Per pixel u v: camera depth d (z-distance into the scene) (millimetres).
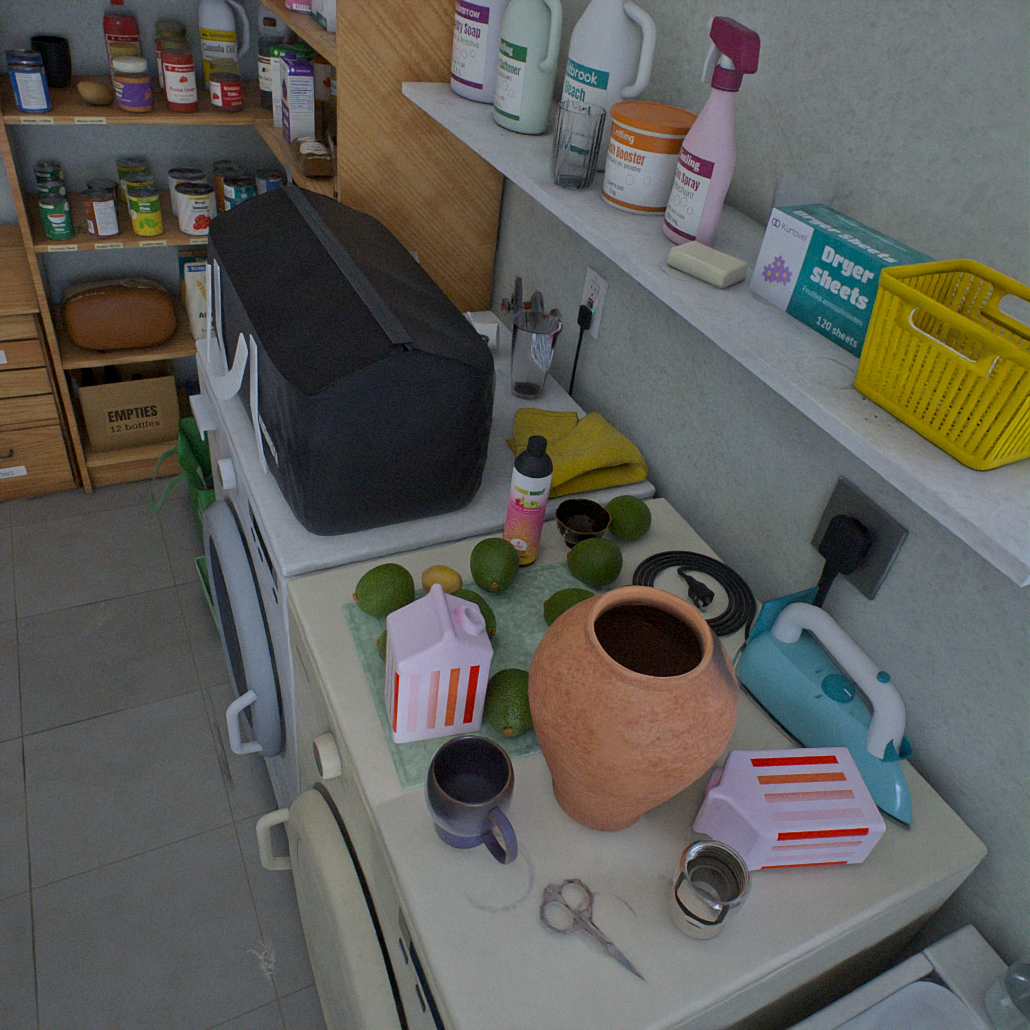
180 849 1829
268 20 2178
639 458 1411
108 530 2568
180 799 1919
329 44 1591
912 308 721
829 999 1096
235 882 1789
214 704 2130
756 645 1076
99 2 2263
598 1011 773
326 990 1259
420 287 1319
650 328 1430
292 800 1615
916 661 1059
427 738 970
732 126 968
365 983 982
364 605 1080
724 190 995
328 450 1117
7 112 2015
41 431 2529
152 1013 1580
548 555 1258
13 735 1991
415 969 848
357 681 1030
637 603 853
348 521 1210
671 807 949
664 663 939
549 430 1499
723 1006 828
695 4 1190
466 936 810
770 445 1222
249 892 1777
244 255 1330
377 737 972
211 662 2230
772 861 888
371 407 1104
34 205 2387
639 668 953
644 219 1109
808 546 1191
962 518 664
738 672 1098
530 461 1119
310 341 1130
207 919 1724
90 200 2208
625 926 837
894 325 745
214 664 2227
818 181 1055
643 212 1118
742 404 1259
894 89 938
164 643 2260
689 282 962
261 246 1337
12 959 1621
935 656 1032
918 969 963
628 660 952
